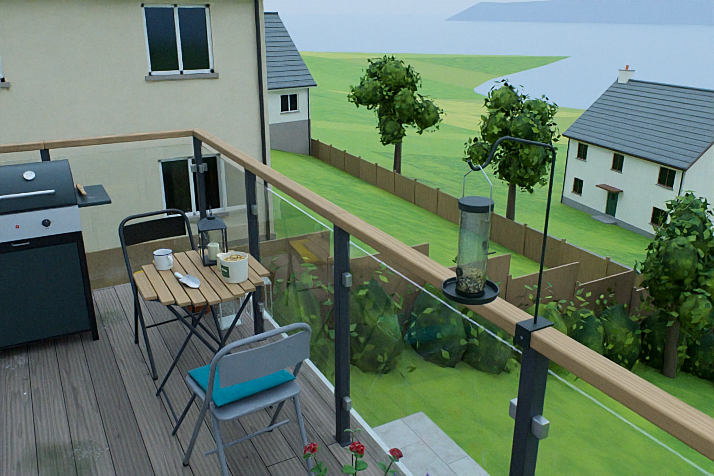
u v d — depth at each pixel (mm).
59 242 3418
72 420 2963
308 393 3175
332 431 2886
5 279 3340
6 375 3331
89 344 3643
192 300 2596
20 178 3298
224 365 2117
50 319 3519
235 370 2144
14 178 3286
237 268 2728
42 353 3547
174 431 2844
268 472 2628
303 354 2304
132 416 2993
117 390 3199
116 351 3568
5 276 3335
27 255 3357
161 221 3529
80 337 3722
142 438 2838
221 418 2247
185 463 2652
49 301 3486
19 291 3393
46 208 3333
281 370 2463
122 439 2831
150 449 2766
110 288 4385
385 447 2855
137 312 3519
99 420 2963
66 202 3374
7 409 3045
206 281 2780
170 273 2864
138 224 3453
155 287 2718
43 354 3536
